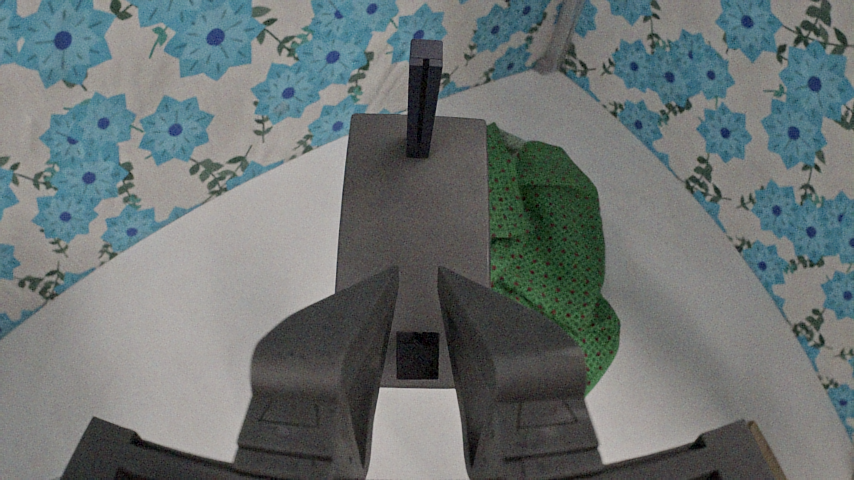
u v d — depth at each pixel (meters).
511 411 0.068
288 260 0.484
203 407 0.377
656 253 0.533
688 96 0.519
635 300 0.491
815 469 0.338
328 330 0.082
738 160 0.485
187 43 0.320
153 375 0.384
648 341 0.461
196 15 0.302
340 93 0.524
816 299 0.413
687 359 0.448
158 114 0.361
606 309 0.466
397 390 0.414
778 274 0.481
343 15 0.418
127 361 0.386
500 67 0.682
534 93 0.697
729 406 0.411
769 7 0.307
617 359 0.447
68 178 0.318
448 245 0.222
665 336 0.465
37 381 0.336
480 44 0.600
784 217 0.438
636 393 0.424
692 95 0.511
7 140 0.221
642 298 0.493
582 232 0.525
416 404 0.408
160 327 0.417
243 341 0.424
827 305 0.392
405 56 0.536
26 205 0.287
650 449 0.385
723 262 0.537
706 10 0.402
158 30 0.284
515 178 0.529
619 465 0.060
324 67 0.469
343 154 0.580
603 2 0.561
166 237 0.484
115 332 0.402
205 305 0.441
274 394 0.068
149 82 0.322
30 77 0.205
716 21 0.398
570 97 0.704
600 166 0.613
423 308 0.213
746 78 0.404
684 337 0.465
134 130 0.351
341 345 0.075
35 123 0.240
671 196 0.598
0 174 0.234
